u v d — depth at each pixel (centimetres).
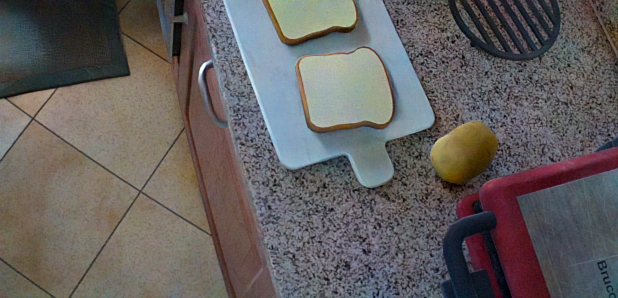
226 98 81.4
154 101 169.6
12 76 160.2
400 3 96.1
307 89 82.7
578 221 72.8
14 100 157.7
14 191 146.3
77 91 164.4
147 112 167.5
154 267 148.0
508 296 72.1
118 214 151.9
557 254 70.0
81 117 161.3
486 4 100.5
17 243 140.3
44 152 153.7
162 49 177.8
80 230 147.0
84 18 174.9
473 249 76.2
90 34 173.1
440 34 95.3
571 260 70.0
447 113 89.0
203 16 87.9
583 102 96.3
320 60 85.3
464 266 67.9
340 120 81.8
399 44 91.4
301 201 77.3
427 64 92.1
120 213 152.2
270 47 85.6
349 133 82.6
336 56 86.2
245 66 84.2
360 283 74.0
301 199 77.4
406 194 81.5
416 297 74.9
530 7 100.7
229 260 127.4
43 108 159.2
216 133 113.3
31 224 143.7
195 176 162.8
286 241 74.3
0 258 137.3
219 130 109.7
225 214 120.3
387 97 85.3
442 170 81.2
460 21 95.2
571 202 73.9
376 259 76.1
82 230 147.1
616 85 99.7
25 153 151.9
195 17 117.2
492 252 74.5
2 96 156.8
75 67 167.1
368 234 77.4
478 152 81.5
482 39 96.9
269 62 84.5
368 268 75.3
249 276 111.8
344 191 79.4
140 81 171.2
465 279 67.1
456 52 94.5
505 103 92.4
